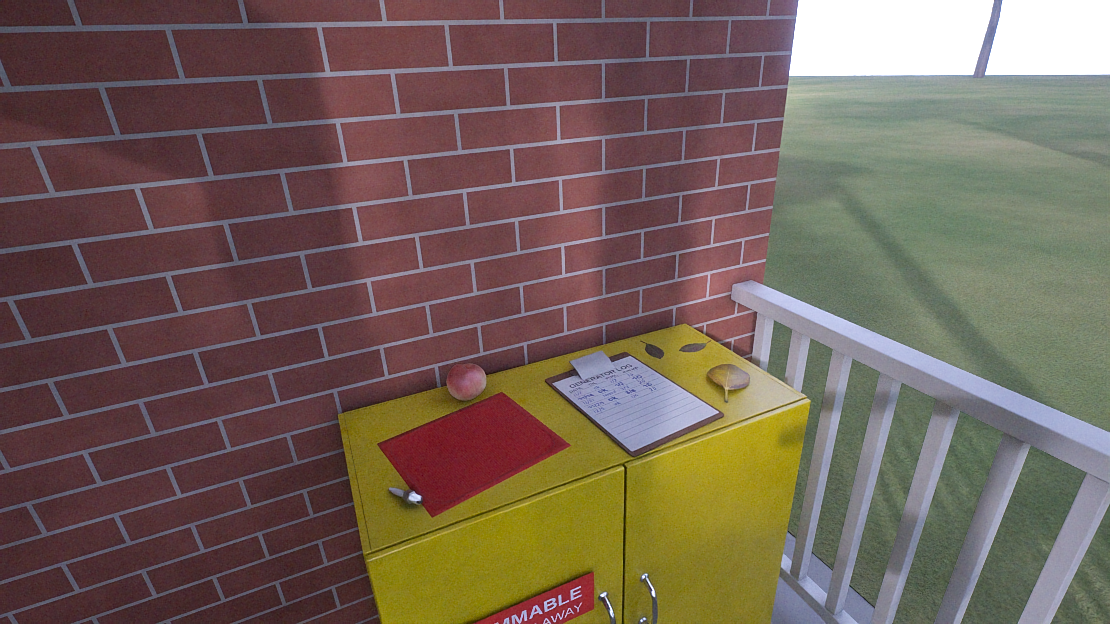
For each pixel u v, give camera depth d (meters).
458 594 0.895
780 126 1.388
